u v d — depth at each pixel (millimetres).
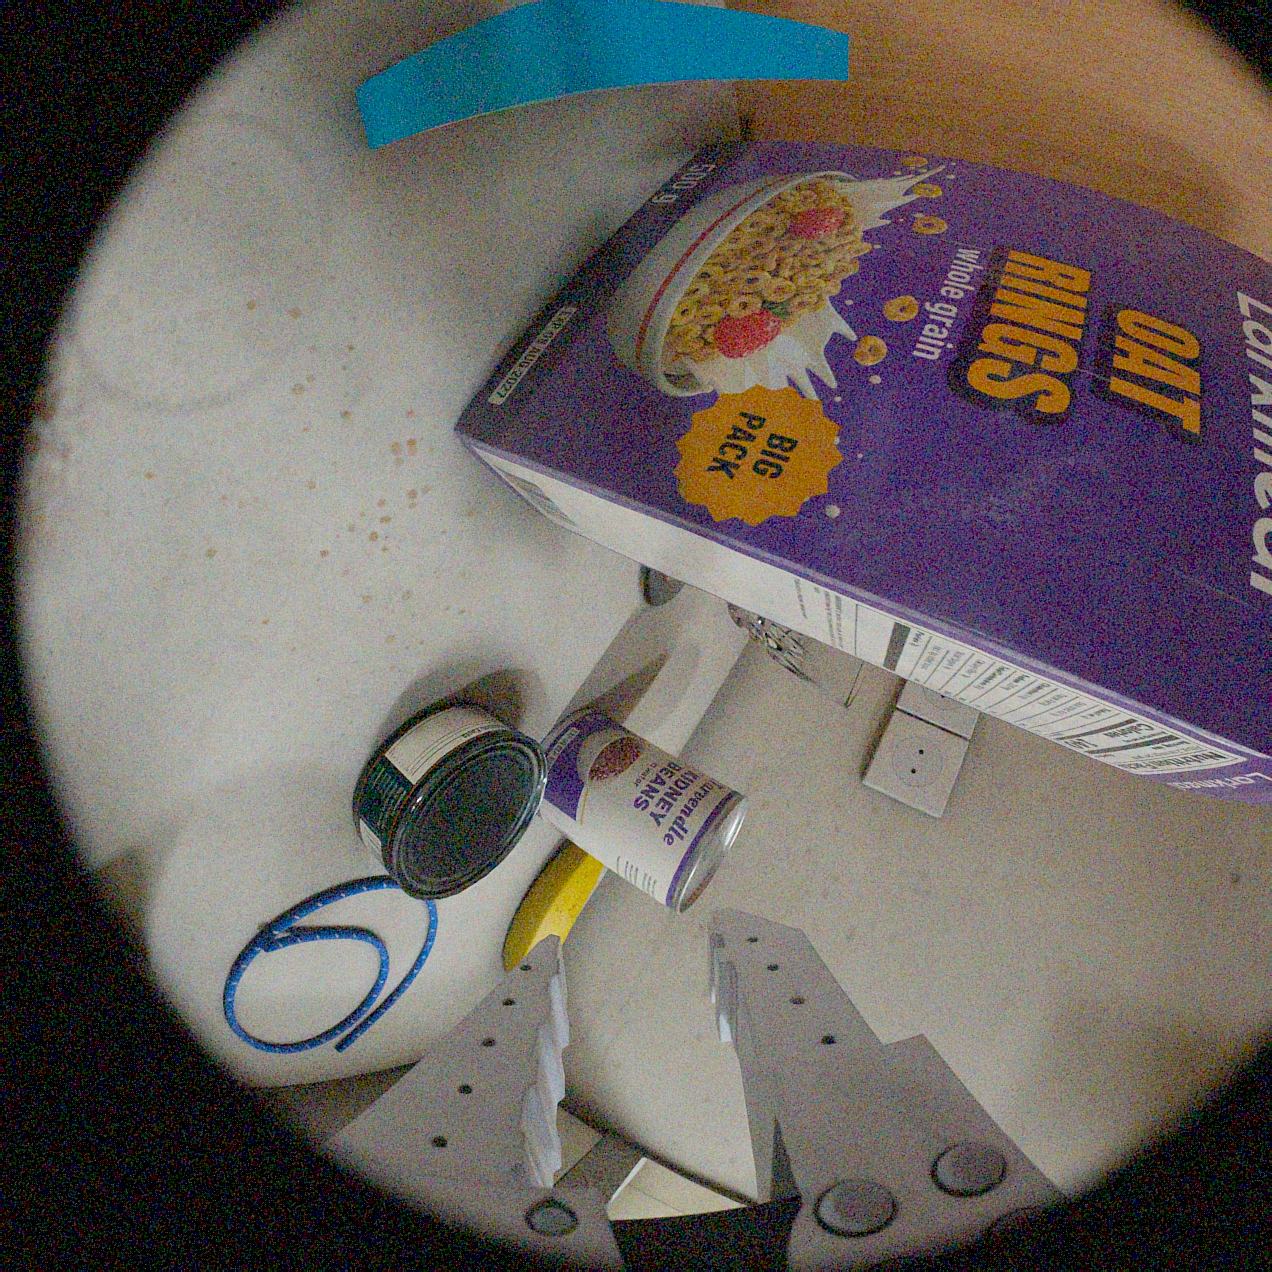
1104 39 129
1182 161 153
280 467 113
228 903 116
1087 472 106
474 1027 52
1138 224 136
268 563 117
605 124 156
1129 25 115
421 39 86
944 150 219
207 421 90
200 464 91
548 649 253
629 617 314
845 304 141
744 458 128
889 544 111
